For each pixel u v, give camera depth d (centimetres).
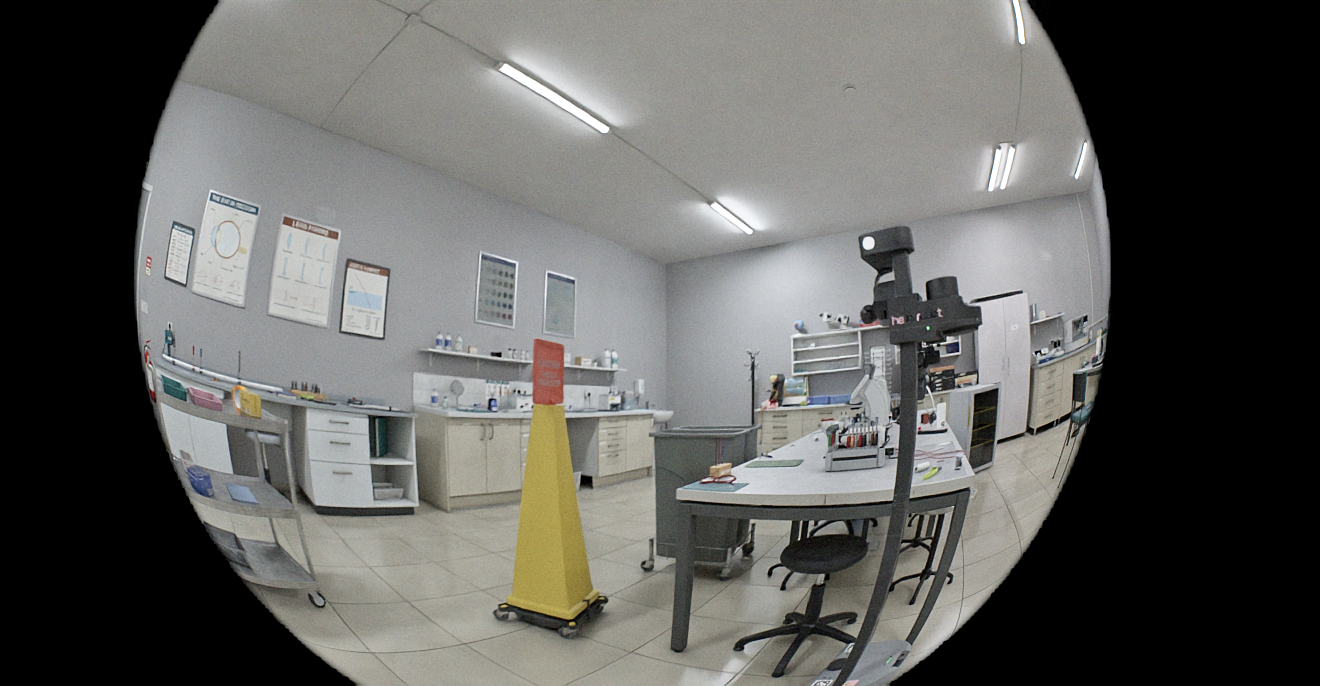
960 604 79.2
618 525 329.5
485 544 256.7
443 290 424.9
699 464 227.2
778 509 122.7
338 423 258.8
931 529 184.7
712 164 427.2
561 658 118.8
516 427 398.8
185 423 139.8
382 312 366.2
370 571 165.0
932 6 179.6
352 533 213.9
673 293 741.6
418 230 409.1
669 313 738.6
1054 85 170.1
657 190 488.0
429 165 419.7
